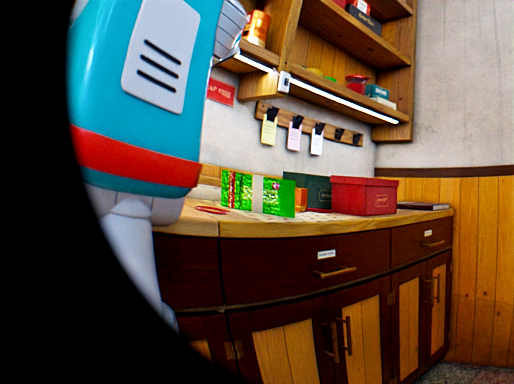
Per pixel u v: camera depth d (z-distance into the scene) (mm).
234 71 1003
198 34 267
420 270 1096
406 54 1816
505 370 1038
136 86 178
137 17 180
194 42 258
